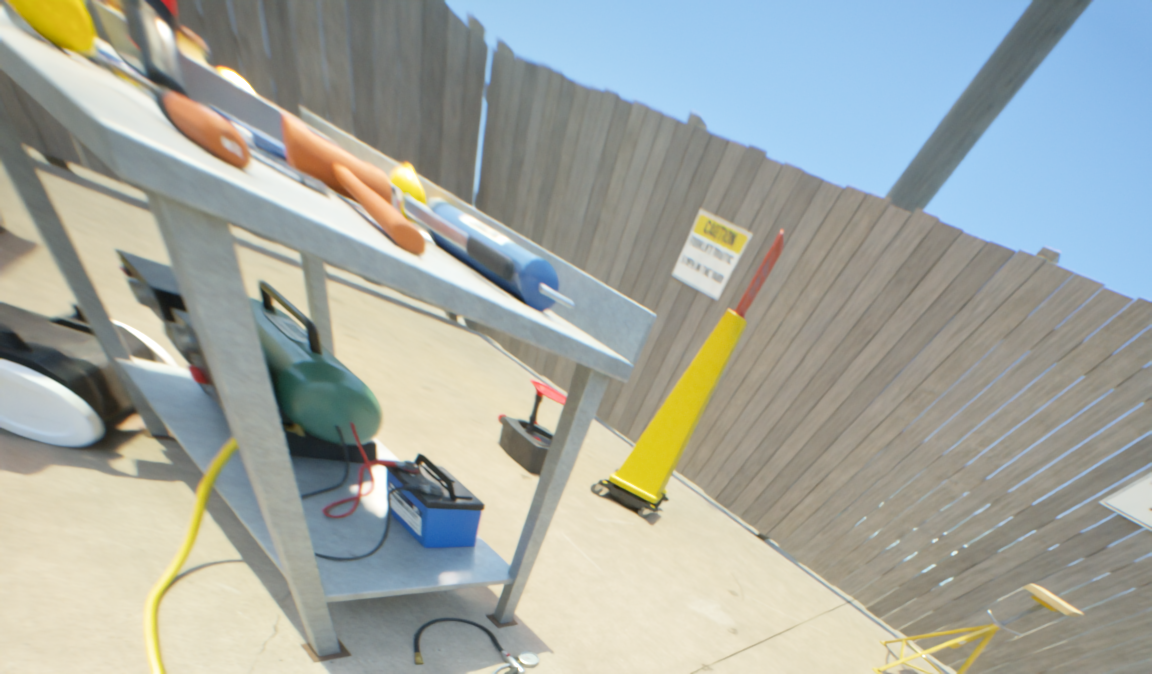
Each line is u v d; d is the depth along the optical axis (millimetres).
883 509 2325
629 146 2353
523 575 955
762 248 2164
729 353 1618
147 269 756
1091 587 1924
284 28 2206
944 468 2077
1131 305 1529
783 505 2678
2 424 859
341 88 2453
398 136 2719
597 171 2523
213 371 381
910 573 2380
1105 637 1968
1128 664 1958
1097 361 1633
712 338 1587
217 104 519
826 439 2356
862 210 1869
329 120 2534
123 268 767
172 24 428
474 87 2707
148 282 720
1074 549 1904
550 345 493
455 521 875
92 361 922
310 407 834
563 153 2603
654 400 2941
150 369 939
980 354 1828
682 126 2157
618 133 2360
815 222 1988
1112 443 1699
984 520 2066
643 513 2163
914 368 1987
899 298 1916
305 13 2201
